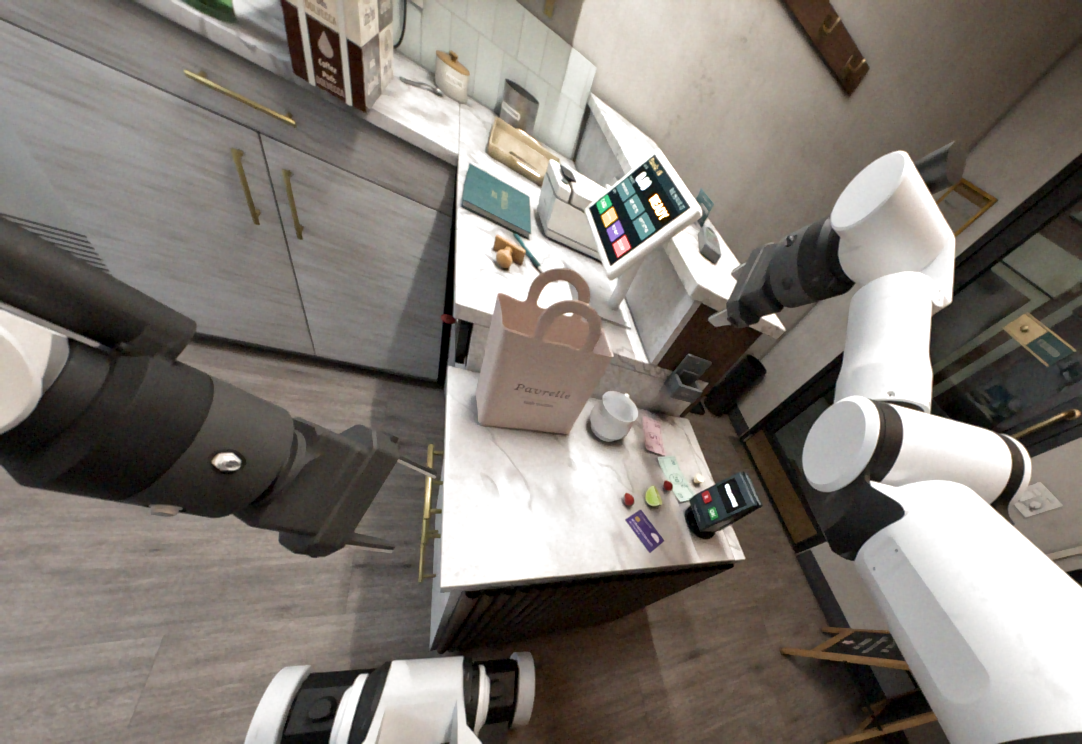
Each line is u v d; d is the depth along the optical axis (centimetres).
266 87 70.7
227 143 76.0
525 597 58.9
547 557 55.2
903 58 127.8
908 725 128.0
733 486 68.1
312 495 25.6
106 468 16.3
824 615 205.9
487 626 74.8
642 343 81.2
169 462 17.8
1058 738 12.7
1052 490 134.4
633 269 73.9
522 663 96.0
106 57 63.8
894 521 21.7
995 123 154.0
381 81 79.7
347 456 26.9
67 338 16.6
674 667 138.2
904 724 129.1
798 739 150.0
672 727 125.2
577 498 64.5
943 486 21.8
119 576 79.4
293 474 23.6
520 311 53.5
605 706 117.5
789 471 232.6
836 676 183.2
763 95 127.9
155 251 88.8
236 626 84.5
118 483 17.0
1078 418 130.6
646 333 80.0
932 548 19.3
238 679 80.3
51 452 15.3
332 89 69.1
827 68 125.4
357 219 92.5
